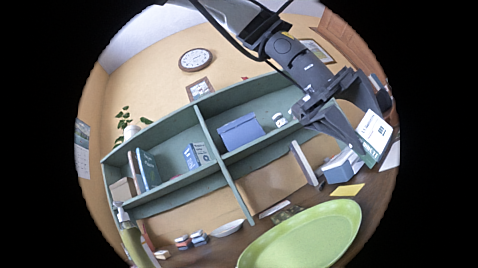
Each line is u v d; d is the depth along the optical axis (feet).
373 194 0.484
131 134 1.964
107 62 2.873
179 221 2.026
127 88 2.984
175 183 1.664
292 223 0.840
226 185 2.222
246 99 2.453
